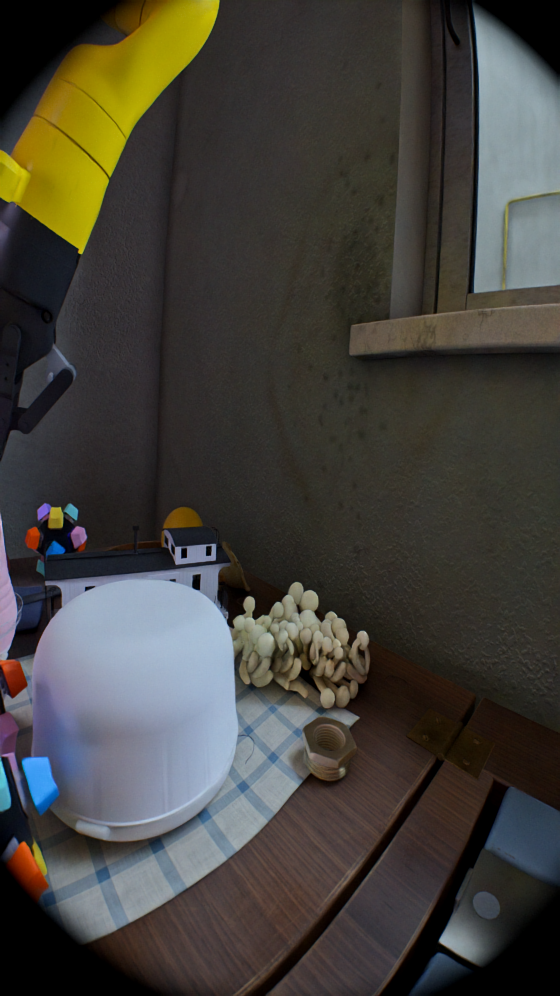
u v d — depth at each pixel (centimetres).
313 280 52.8
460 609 38.9
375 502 46.3
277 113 57.4
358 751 25.2
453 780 23.0
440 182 47.7
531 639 33.8
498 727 28.0
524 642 34.3
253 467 63.6
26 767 13.7
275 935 14.3
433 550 41.0
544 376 32.6
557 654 32.1
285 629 30.2
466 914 14.4
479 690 37.4
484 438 36.8
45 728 16.3
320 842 18.7
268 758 23.8
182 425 81.1
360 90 45.8
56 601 39.9
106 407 80.5
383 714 29.1
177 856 17.0
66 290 27.1
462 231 46.4
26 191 21.4
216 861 17.0
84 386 76.4
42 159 21.2
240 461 66.2
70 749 15.8
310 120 52.3
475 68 43.9
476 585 37.7
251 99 62.2
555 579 32.3
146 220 81.6
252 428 63.5
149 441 89.0
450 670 39.7
